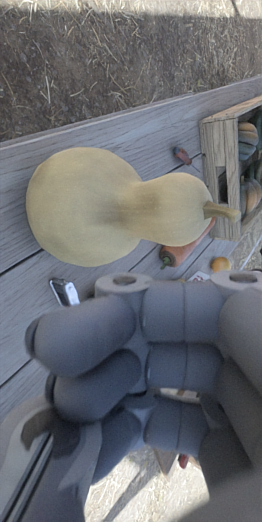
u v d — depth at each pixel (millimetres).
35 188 320
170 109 615
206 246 901
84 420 60
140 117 538
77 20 1162
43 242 343
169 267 717
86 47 1218
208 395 83
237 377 65
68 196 296
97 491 1785
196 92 2034
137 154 547
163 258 658
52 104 1128
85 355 51
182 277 785
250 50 2755
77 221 302
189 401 82
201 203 261
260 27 2881
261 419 54
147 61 1552
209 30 2051
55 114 1146
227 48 2336
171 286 65
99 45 1272
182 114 657
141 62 1514
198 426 75
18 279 383
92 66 1258
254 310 53
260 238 4205
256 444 54
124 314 60
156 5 1543
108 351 57
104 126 467
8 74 976
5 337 381
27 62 1023
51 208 304
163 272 696
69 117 1202
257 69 2997
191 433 74
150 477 2381
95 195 298
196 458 80
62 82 1149
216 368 72
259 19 2825
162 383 74
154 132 581
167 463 2484
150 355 73
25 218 378
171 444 75
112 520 1986
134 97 1511
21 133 1044
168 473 2537
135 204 283
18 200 366
